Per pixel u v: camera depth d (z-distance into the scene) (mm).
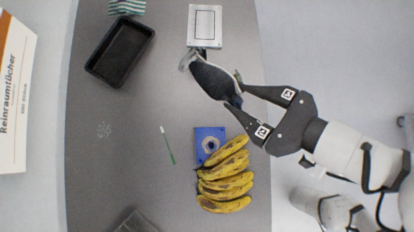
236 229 733
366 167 272
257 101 797
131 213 734
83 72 801
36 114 316
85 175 748
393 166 274
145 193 745
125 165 757
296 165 906
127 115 781
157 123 779
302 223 871
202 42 807
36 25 337
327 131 318
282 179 897
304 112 367
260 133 389
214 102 793
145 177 753
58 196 304
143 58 811
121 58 807
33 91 321
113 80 795
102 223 726
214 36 810
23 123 305
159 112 785
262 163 766
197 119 784
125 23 822
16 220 291
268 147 370
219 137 721
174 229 729
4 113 264
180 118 783
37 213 294
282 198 886
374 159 273
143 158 762
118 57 808
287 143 356
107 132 766
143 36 821
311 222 872
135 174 753
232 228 733
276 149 361
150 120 780
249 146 774
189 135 776
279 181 896
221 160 674
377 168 267
